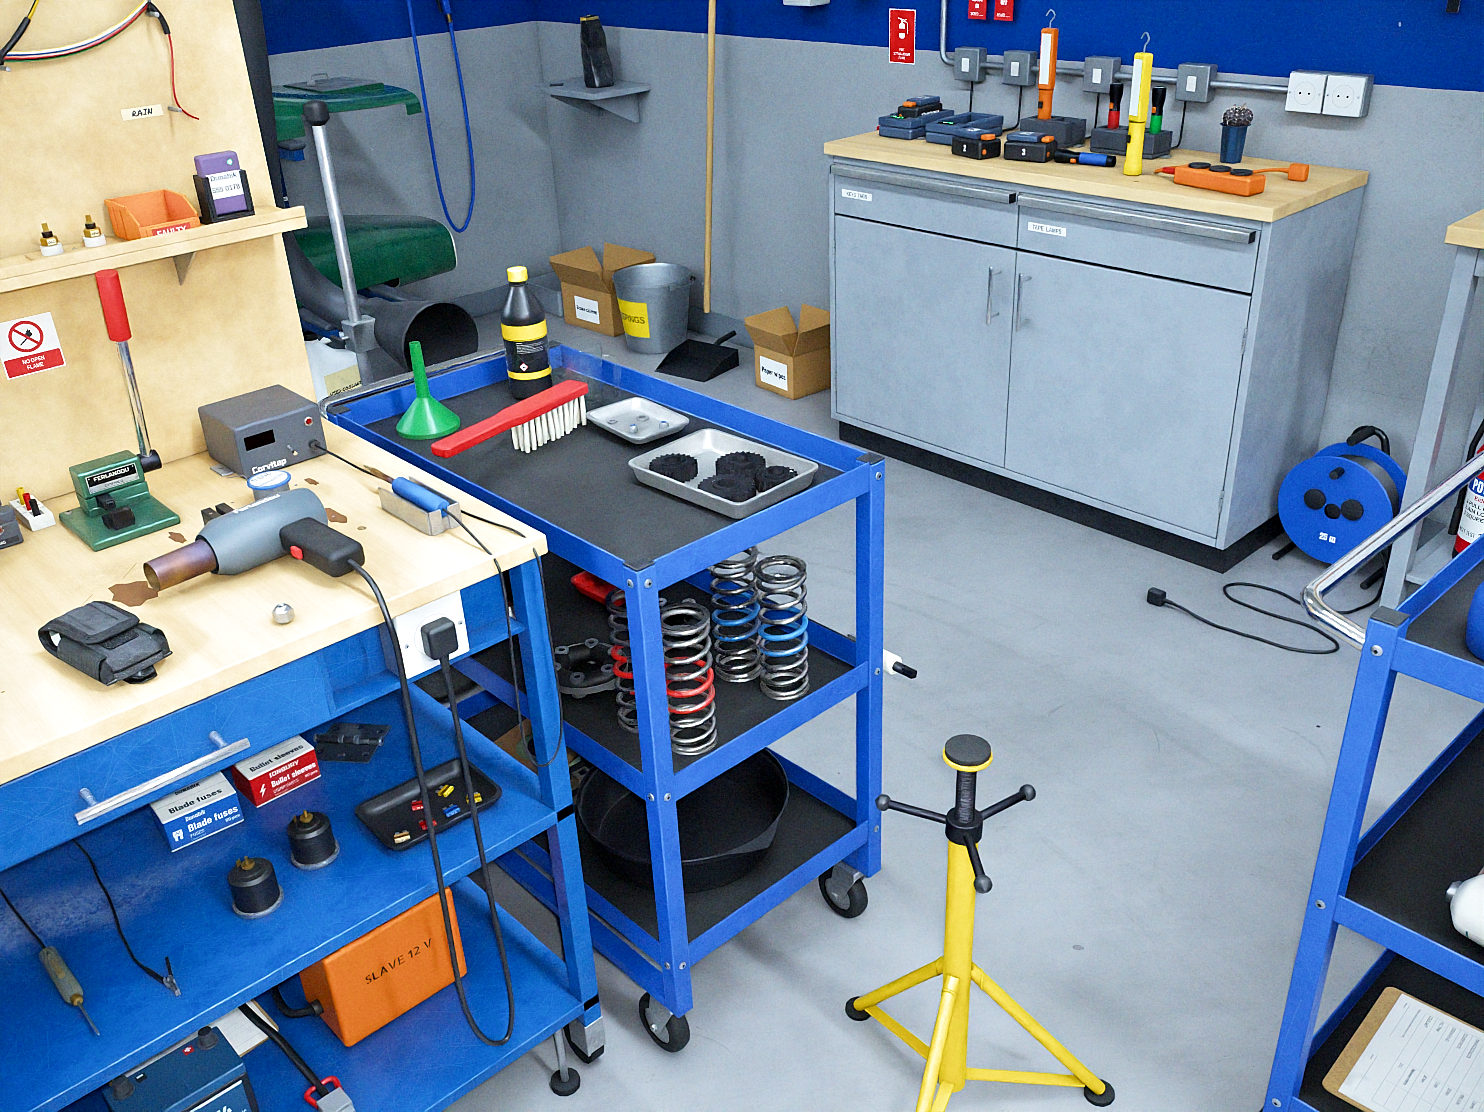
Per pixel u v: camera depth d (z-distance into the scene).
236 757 1.344
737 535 1.628
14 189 1.539
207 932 1.533
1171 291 2.979
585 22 4.564
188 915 1.560
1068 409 3.310
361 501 1.632
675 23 4.517
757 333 4.321
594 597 2.181
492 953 1.962
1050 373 3.311
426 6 4.761
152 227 1.563
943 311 3.500
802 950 2.142
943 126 3.457
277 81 4.481
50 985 1.469
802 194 4.358
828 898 2.207
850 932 2.173
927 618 3.058
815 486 1.705
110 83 1.573
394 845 1.626
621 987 2.088
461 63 4.927
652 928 1.923
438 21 4.811
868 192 3.547
